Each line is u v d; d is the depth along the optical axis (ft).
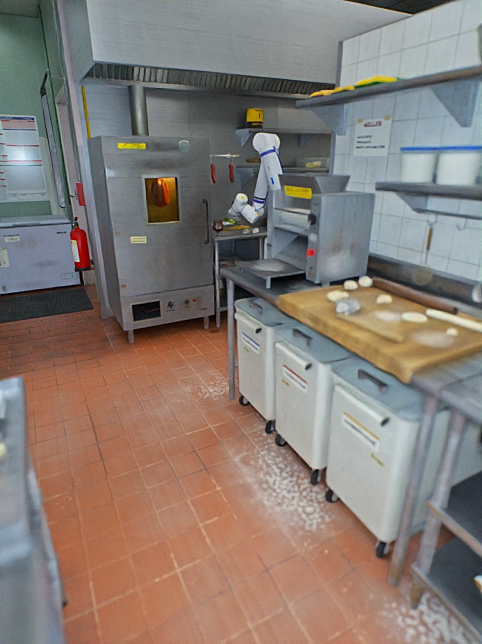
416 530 4.745
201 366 10.247
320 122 14.470
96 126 11.314
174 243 10.917
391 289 5.932
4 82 14.931
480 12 5.155
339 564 5.256
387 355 4.157
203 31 8.860
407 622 4.593
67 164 14.920
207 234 11.088
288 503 6.183
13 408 3.703
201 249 11.337
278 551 5.429
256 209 11.433
